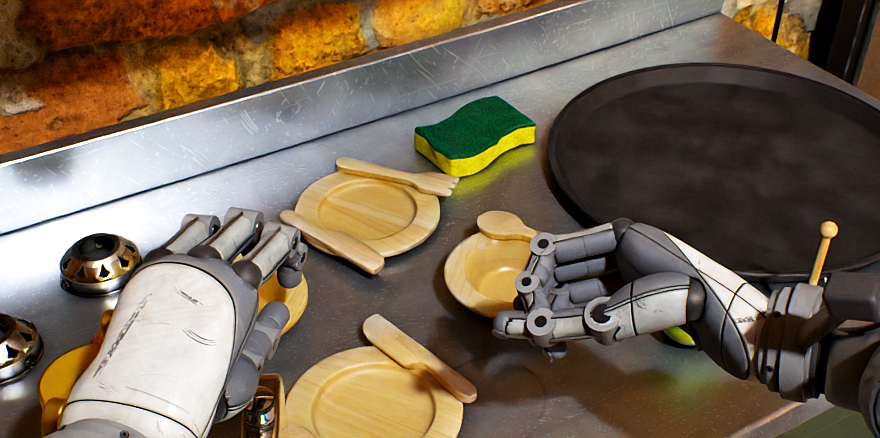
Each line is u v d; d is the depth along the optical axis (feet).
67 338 2.851
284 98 3.451
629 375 2.746
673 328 2.749
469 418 2.629
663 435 2.591
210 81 3.478
